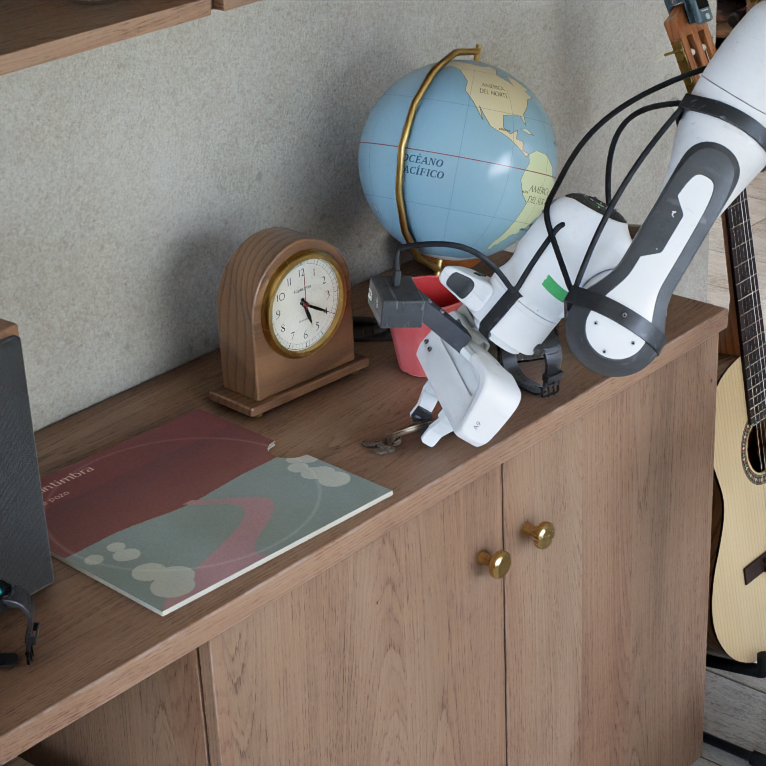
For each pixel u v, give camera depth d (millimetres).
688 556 2462
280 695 1861
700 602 2524
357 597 1918
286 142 2305
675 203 1843
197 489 1947
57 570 1814
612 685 2391
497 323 1956
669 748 2566
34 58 1636
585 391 2139
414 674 2035
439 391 2009
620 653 2386
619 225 1932
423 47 2462
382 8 2379
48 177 2028
